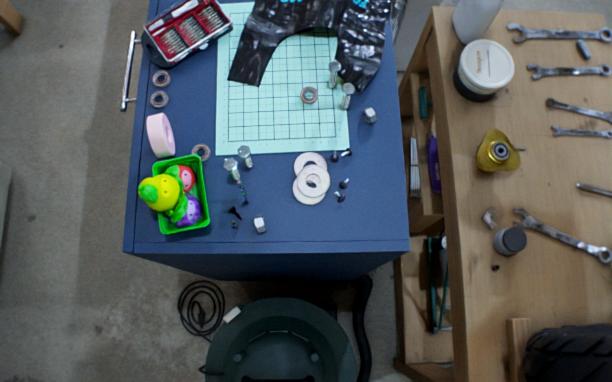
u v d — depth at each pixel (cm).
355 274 120.5
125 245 69.3
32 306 155.5
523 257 84.9
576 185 88.6
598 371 54.2
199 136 73.7
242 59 76.7
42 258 160.1
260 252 68.8
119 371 149.8
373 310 154.9
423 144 117.6
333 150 72.9
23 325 153.7
